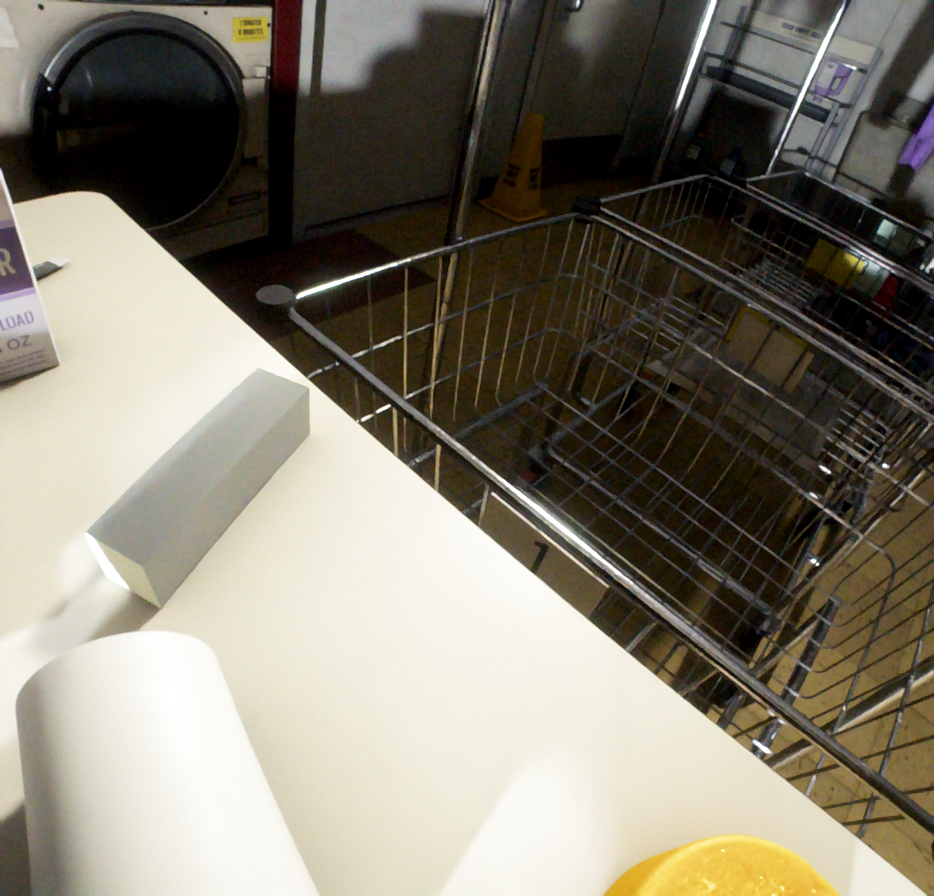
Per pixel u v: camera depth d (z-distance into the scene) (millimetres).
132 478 209
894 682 569
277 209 1918
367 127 2094
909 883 152
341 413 256
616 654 197
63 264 302
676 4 2821
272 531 206
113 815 92
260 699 163
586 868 145
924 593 1429
